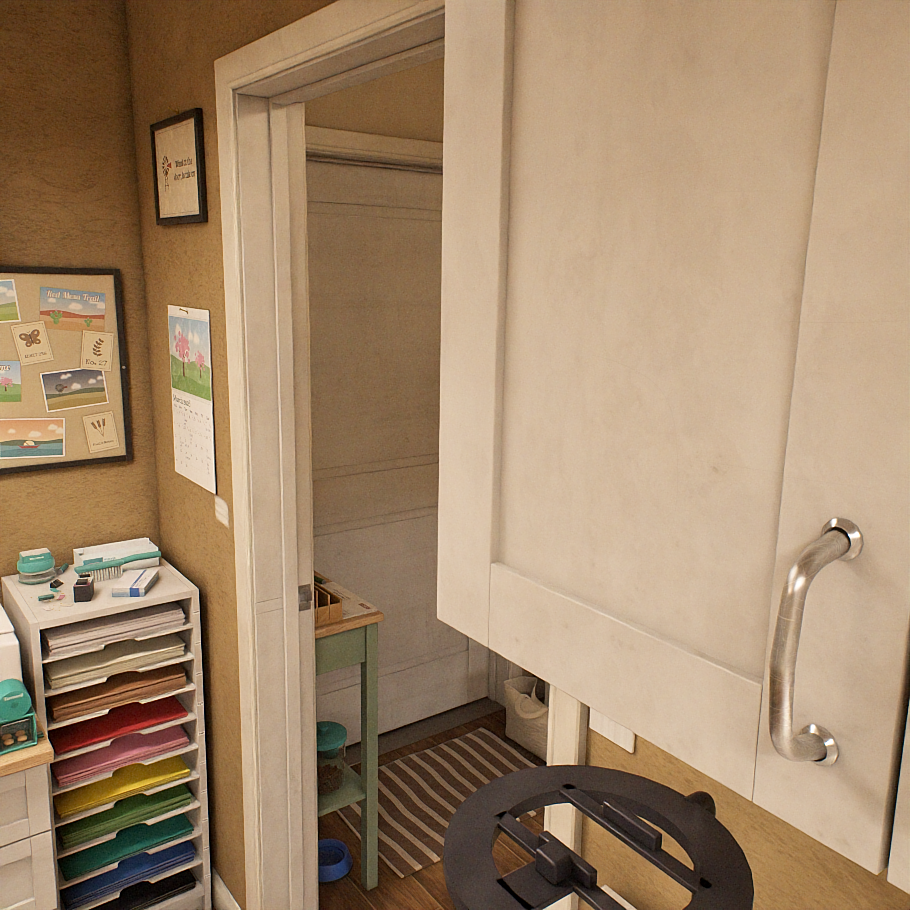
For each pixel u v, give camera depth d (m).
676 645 0.512
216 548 2.067
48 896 1.802
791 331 0.435
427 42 1.278
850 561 0.414
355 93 2.548
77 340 2.206
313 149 2.494
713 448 0.481
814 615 0.433
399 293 2.885
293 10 1.457
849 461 0.409
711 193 0.464
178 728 2.244
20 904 1.772
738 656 0.483
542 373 0.589
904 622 0.397
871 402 0.397
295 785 2.045
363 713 2.305
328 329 2.751
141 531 2.402
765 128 0.434
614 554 0.553
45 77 2.070
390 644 3.133
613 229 0.523
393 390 2.940
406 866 2.493
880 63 0.379
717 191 0.461
